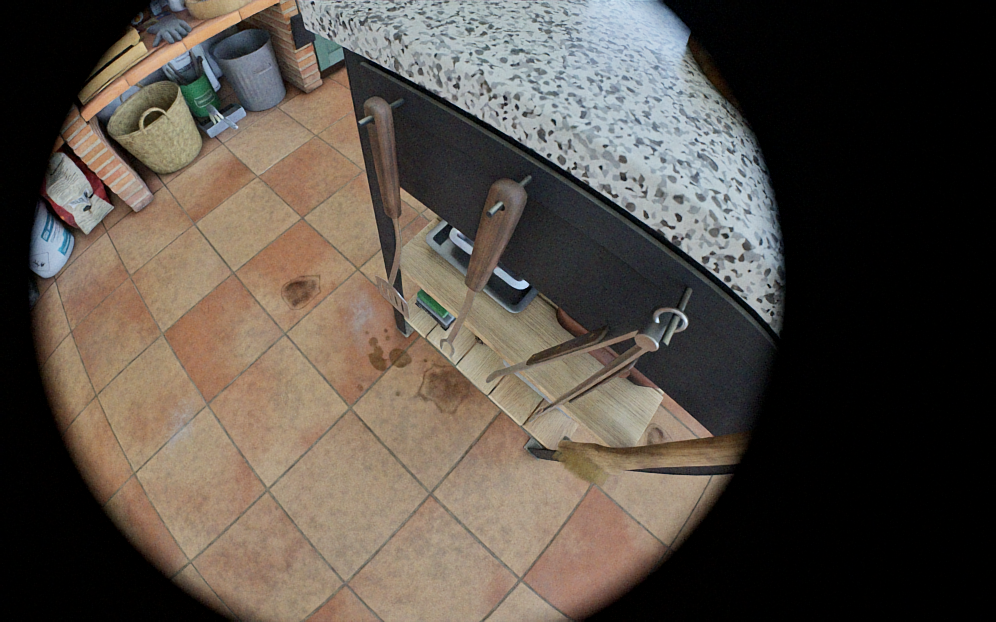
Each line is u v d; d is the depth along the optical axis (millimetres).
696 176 151
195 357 1038
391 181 324
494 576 761
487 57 196
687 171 152
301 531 823
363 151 405
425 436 920
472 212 333
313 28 265
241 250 1208
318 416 952
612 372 261
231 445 921
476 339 854
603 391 530
